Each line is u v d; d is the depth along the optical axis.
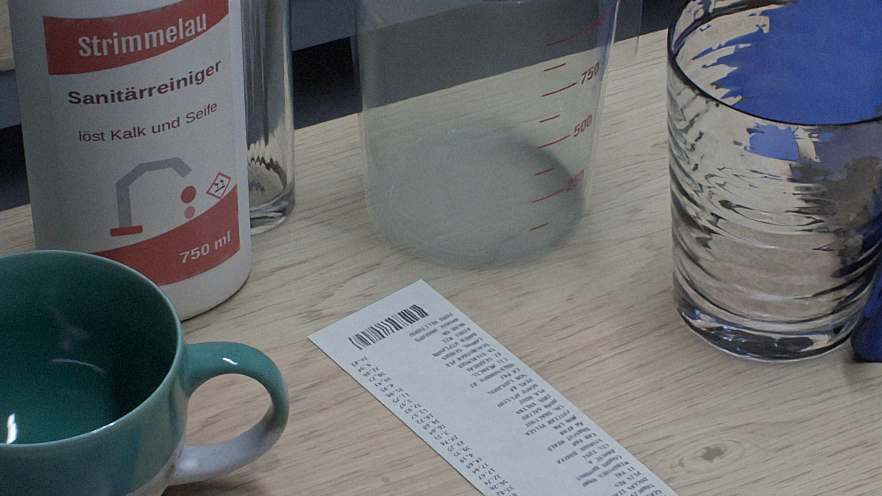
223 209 0.991
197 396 0.979
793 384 0.991
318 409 0.974
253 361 0.894
